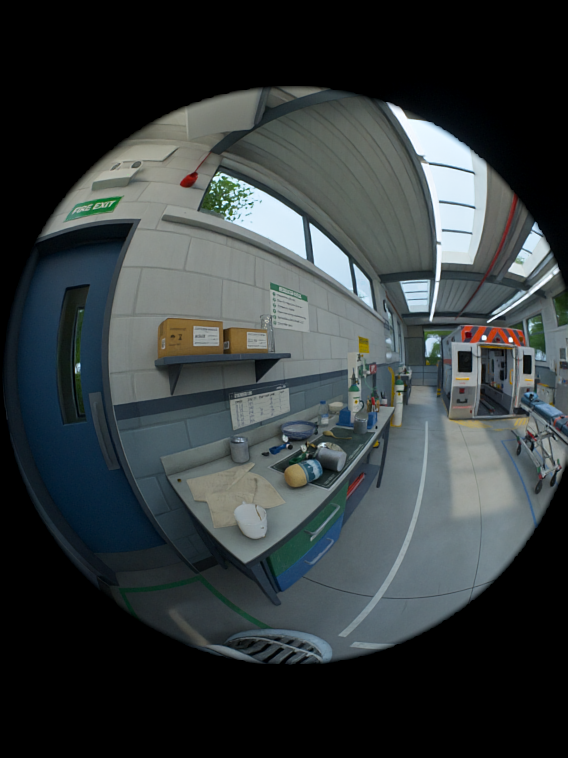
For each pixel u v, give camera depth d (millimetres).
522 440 664
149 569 338
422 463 1841
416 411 4030
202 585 434
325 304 1687
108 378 452
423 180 579
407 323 9741
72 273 219
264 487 613
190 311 743
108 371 452
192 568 537
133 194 253
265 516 364
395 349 5900
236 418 954
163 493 595
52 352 213
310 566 556
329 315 1745
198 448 750
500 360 3076
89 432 417
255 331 824
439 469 1571
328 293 1741
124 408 511
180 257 653
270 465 787
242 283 966
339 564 743
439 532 672
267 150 648
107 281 455
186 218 572
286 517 454
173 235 586
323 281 1672
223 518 427
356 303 2384
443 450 1959
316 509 487
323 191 1378
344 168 908
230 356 704
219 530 371
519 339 1475
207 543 643
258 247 1029
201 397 807
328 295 1739
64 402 732
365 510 1319
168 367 672
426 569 360
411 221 1592
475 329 2555
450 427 2628
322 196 1497
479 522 425
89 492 297
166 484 617
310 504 513
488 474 923
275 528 405
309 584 578
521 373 1483
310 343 1489
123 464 463
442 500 1043
